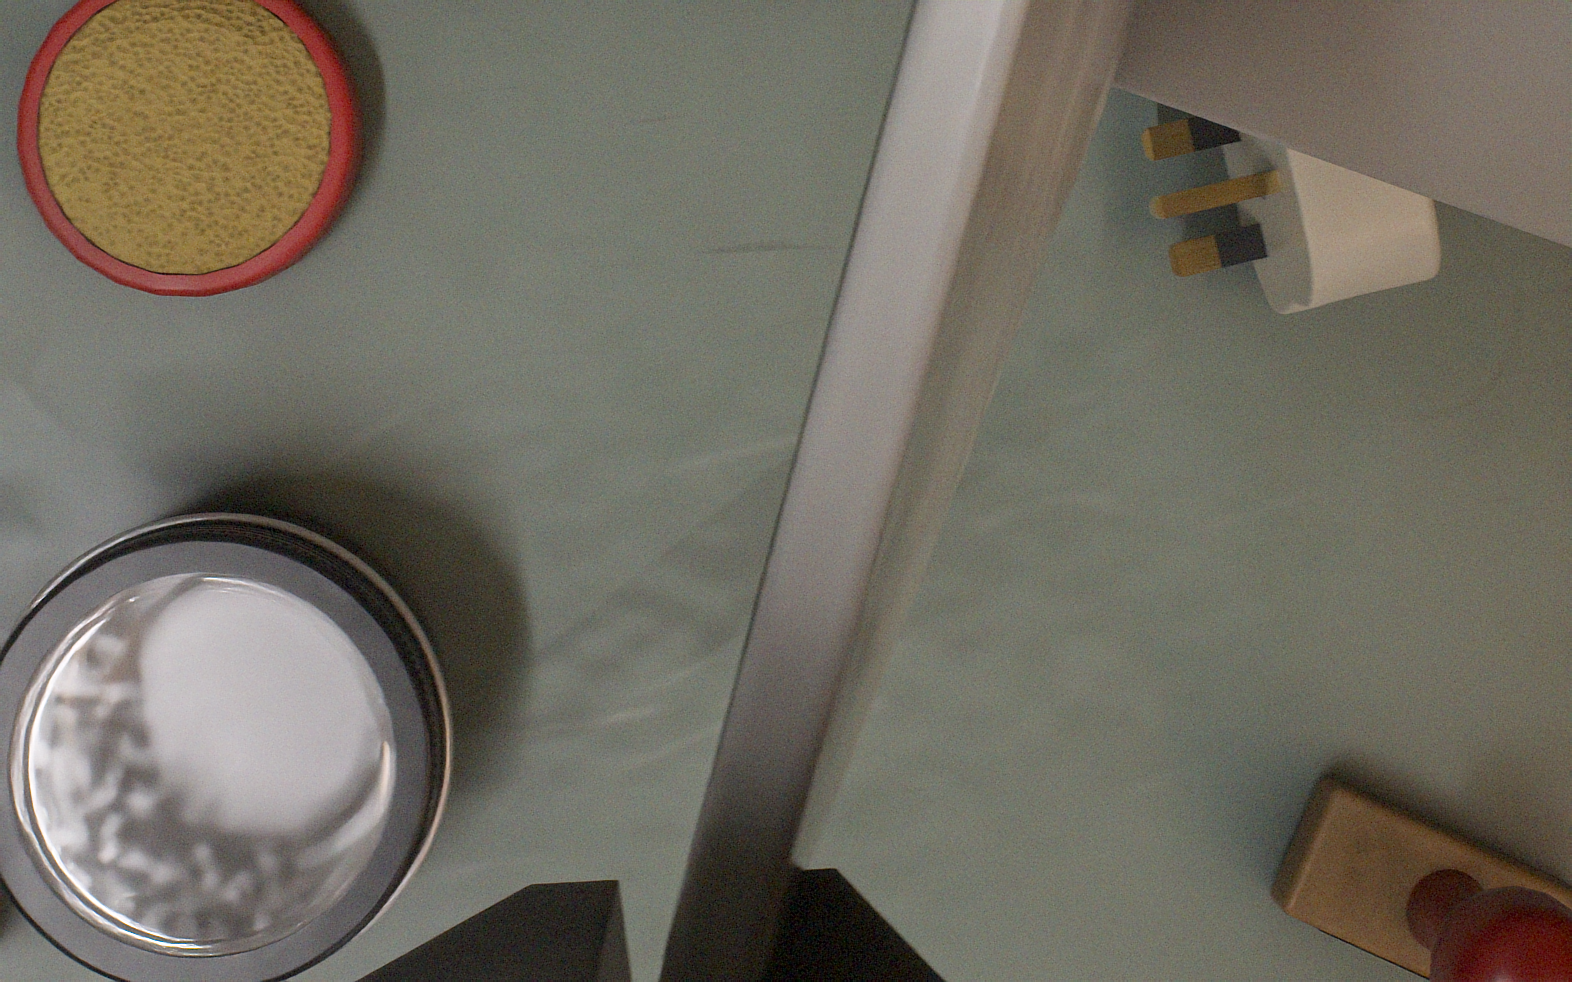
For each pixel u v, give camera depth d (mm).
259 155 496
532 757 514
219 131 496
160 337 512
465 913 513
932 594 519
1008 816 519
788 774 107
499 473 515
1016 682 519
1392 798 523
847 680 110
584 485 516
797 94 520
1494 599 525
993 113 98
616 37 519
